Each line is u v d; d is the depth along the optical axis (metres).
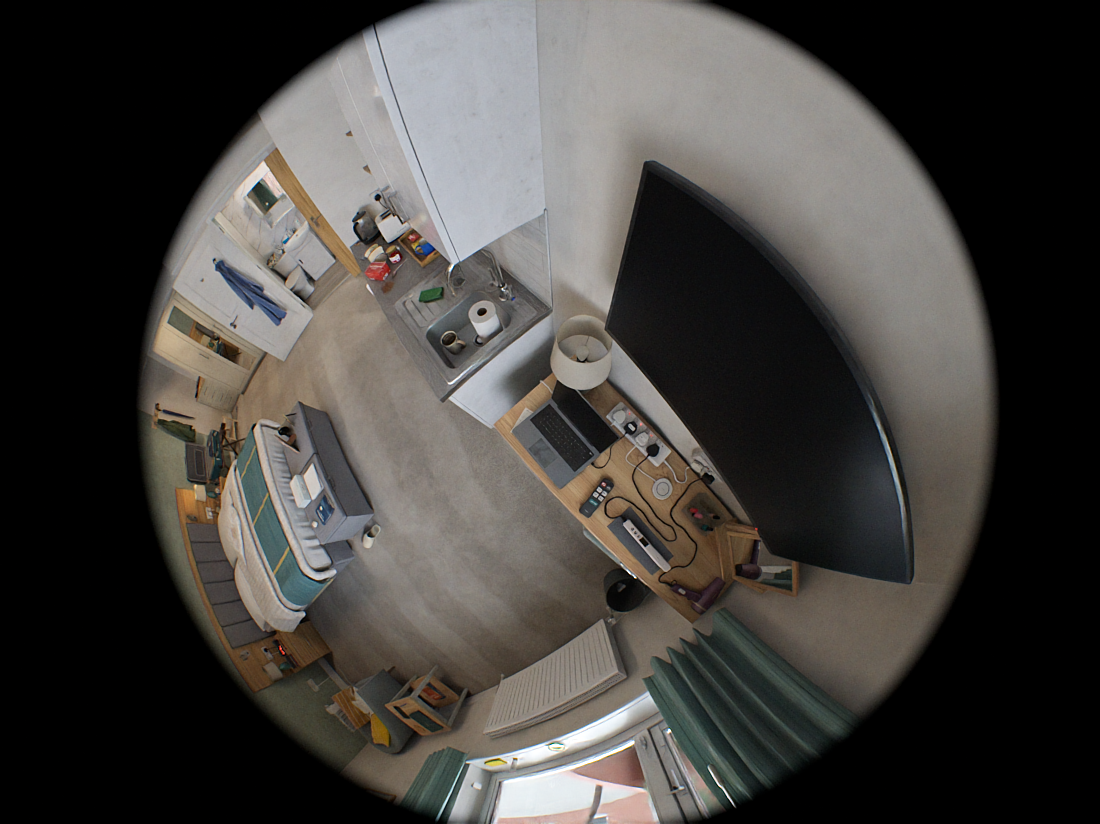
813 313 0.175
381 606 1.461
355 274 2.252
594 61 0.153
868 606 0.255
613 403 1.139
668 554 0.977
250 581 0.734
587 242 0.606
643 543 0.944
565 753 0.514
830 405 0.204
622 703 0.674
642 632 1.139
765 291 0.214
